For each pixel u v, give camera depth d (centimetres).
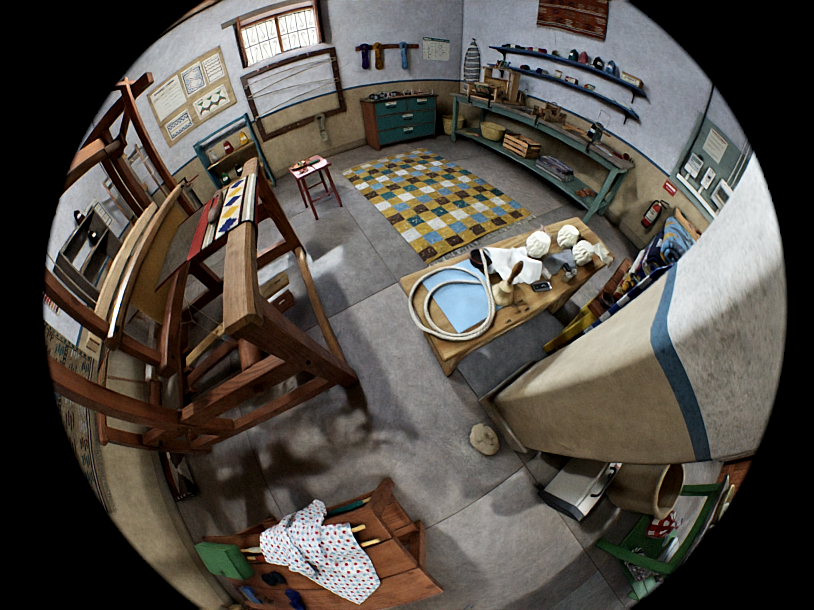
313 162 138.9
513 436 76.1
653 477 36.4
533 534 58.4
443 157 227.9
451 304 62.3
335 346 104.7
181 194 57.9
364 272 139.7
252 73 94.7
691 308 11.1
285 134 187.5
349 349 114.1
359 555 30.8
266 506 66.5
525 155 190.1
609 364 25.8
